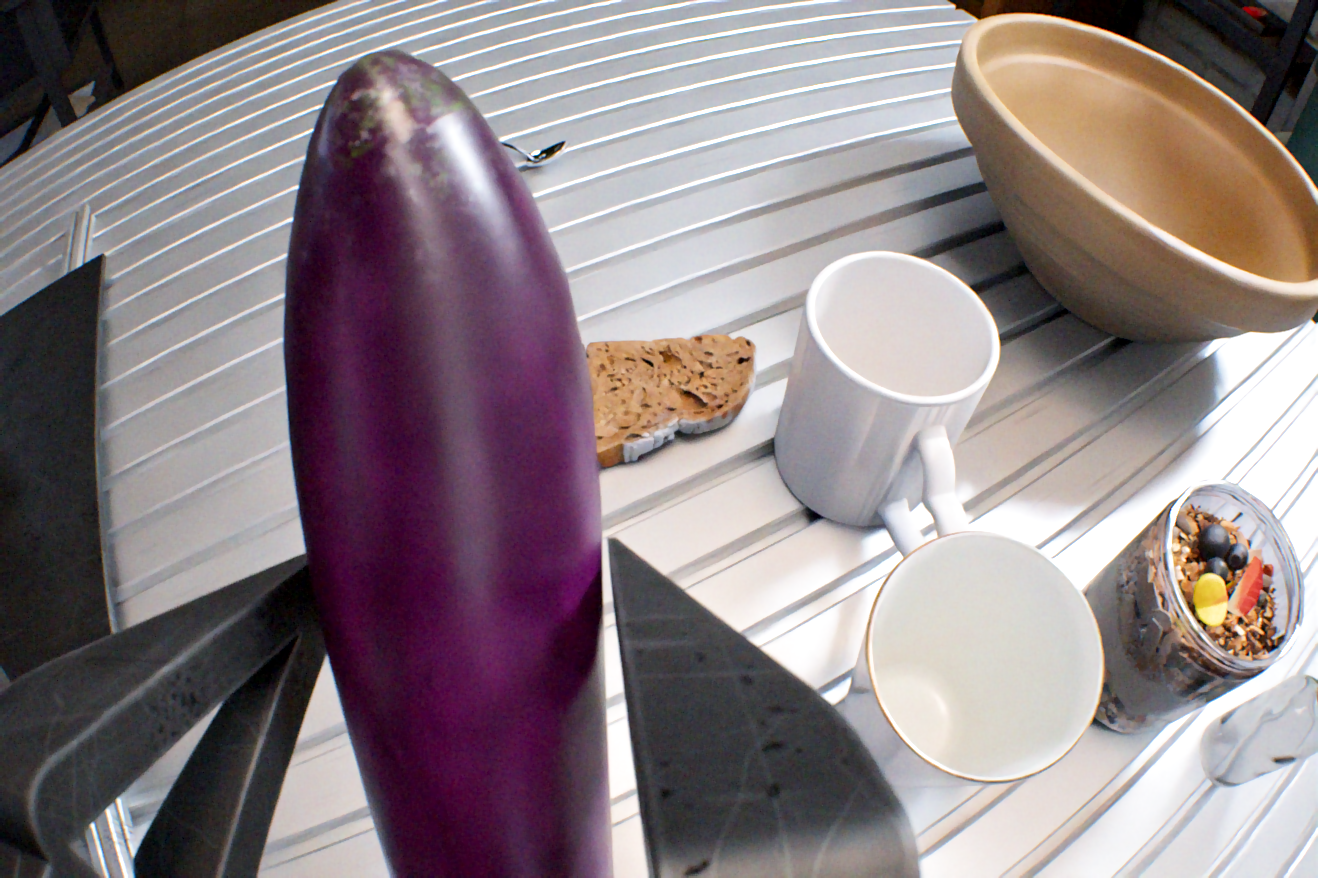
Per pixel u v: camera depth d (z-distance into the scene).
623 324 0.417
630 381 0.381
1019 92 0.450
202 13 2.760
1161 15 1.408
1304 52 0.966
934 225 0.473
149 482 0.358
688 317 0.421
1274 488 0.365
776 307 0.433
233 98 0.584
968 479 0.367
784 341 0.413
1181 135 0.437
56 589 0.293
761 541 0.361
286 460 0.368
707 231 0.472
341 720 0.297
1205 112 0.417
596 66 0.578
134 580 0.327
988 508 0.371
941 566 0.250
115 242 0.475
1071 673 0.226
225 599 0.095
